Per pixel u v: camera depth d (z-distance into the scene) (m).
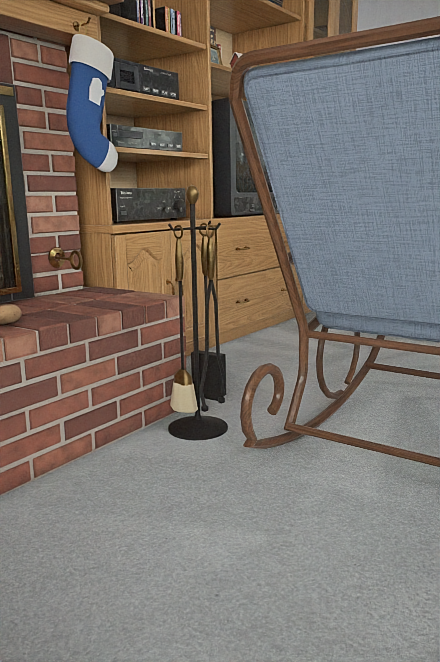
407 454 1.537
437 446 1.743
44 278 2.038
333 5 3.366
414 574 1.167
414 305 1.477
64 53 2.002
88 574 1.179
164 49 2.546
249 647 0.986
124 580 1.159
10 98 1.821
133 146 2.362
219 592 1.120
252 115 1.334
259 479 1.554
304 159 1.344
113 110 2.588
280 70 1.236
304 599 1.098
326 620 1.045
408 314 1.507
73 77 1.837
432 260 1.360
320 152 1.311
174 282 2.511
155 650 0.983
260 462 1.652
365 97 1.178
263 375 1.560
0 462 1.472
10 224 1.847
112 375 1.749
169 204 2.563
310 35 3.197
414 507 1.410
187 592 1.121
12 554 1.250
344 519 1.361
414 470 1.595
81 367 1.656
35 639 1.013
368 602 1.089
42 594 1.124
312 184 1.380
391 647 0.984
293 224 1.491
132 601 1.099
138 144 2.383
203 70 2.582
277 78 1.244
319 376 1.876
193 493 1.487
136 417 1.860
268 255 3.117
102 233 2.225
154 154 2.369
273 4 2.932
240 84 1.300
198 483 1.537
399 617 1.051
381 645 0.988
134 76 2.335
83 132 1.862
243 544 1.269
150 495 1.480
